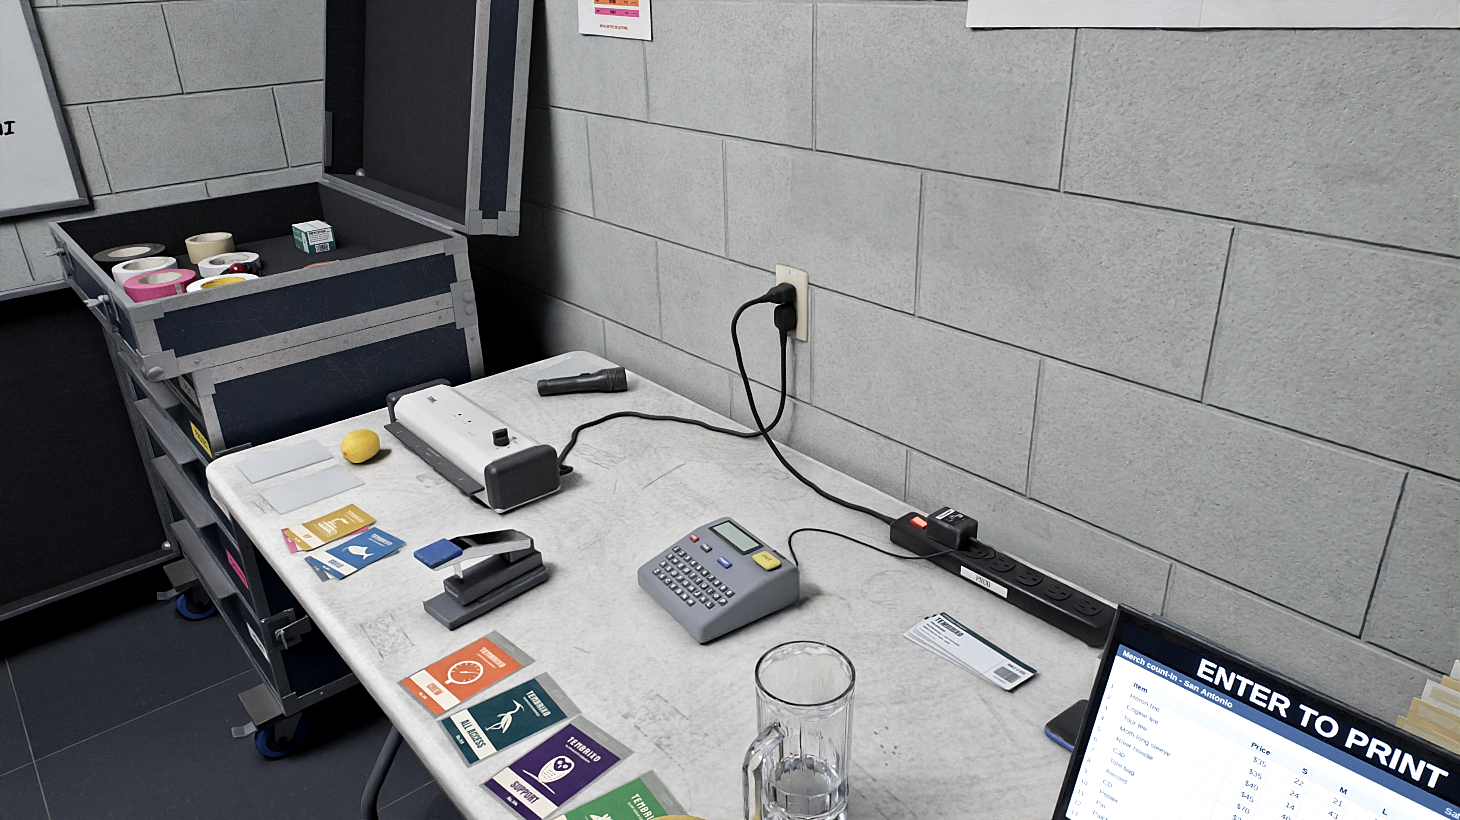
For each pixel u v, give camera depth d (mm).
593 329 2081
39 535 2317
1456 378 899
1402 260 905
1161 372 1119
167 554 2487
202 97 2383
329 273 1746
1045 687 1092
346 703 2199
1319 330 977
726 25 1502
